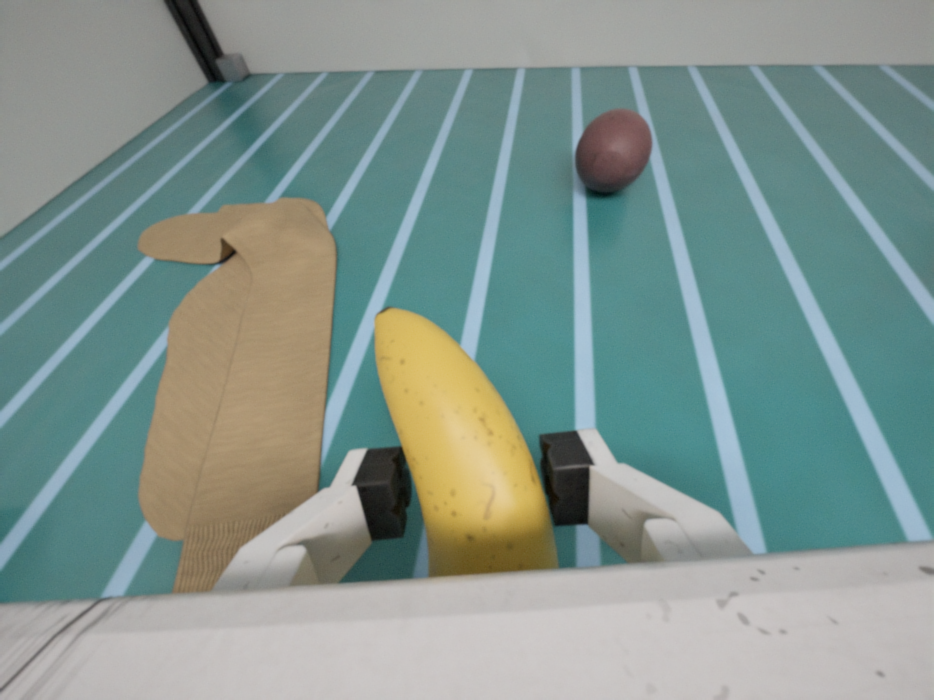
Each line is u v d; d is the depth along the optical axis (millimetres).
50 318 269
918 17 379
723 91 403
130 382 230
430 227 299
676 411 194
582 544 162
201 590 160
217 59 507
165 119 467
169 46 471
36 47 345
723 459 179
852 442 179
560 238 280
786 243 261
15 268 308
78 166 389
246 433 200
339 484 82
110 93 411
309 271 273
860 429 182
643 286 246
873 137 331
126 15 418
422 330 89
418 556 164
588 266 261
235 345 237
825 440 180
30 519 185
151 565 169
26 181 349
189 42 490
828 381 198
